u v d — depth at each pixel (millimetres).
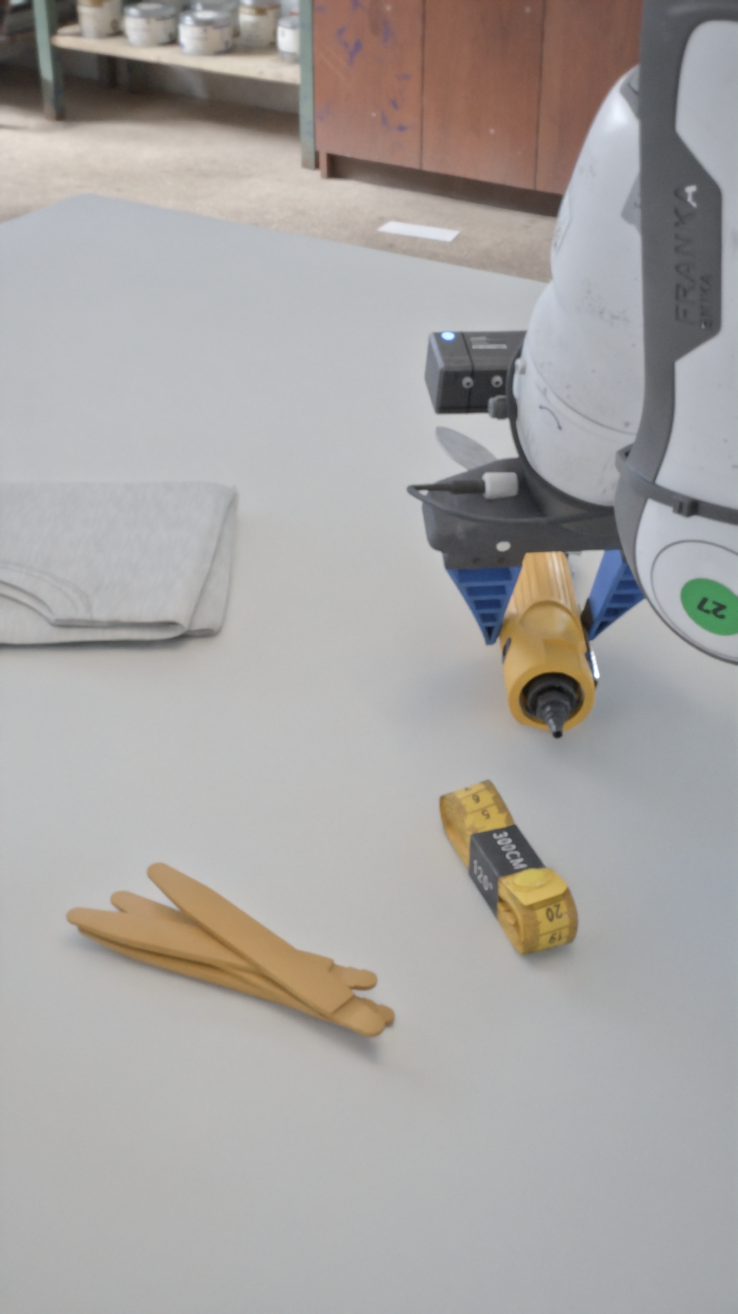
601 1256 564
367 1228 573
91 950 690
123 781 787
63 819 763
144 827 758
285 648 886
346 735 819
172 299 1322
